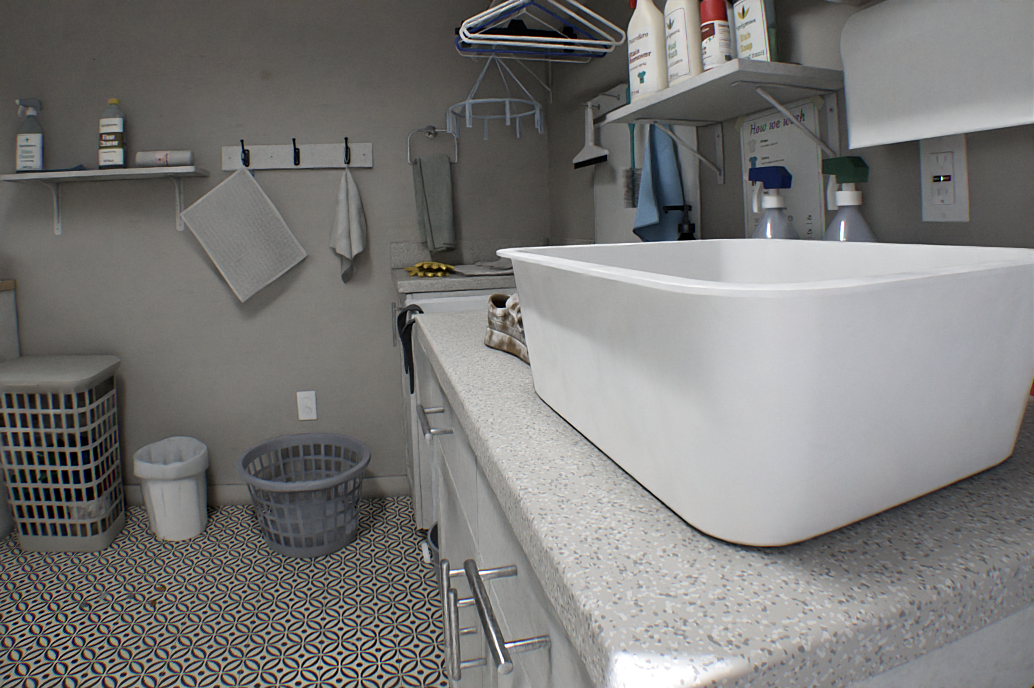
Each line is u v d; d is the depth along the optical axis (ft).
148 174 5.943
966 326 0.862
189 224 6.297
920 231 2.169
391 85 6.967
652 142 4.199
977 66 1.462
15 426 5.446
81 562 4.978
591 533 0.959
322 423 6.851
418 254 6.971
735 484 0.841
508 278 5.724
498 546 1.720
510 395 1.823
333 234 6.698
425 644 4.198
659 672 0.599
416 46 7.019
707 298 0.828
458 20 7.117
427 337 2.851
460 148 7.144
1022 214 1.699
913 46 1.697
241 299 6.406
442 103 7.093
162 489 5.536
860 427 0.821
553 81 7.050
